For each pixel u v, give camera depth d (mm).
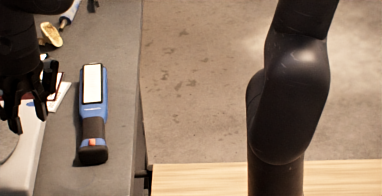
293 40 1305
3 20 1320
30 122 1702
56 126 1769
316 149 3086
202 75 3459
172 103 3329
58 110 1809
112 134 1741
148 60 3556
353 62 3478
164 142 3154
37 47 1387
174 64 3526
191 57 3558
